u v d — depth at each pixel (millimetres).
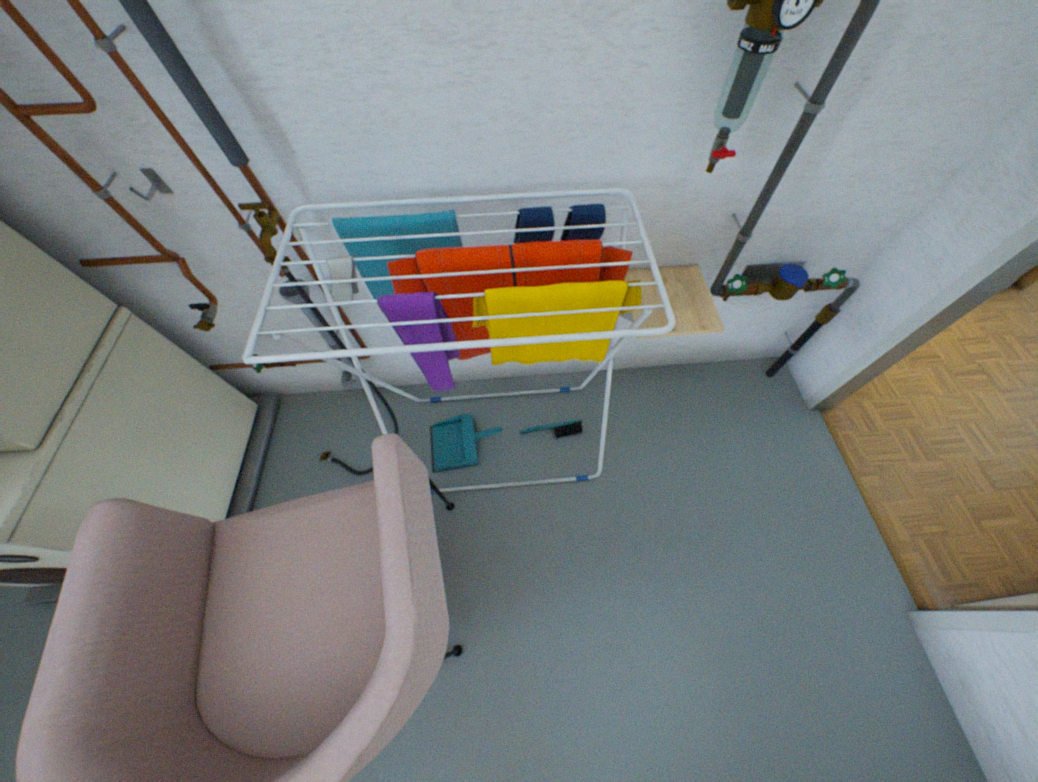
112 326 1096
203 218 1021
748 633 1337
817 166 1050
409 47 757
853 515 1531
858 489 1581
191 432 1325
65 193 935
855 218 1212
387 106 839
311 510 1097
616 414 1744
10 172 885
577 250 854
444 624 928
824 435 1697
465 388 1807
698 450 1661
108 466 1055
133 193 950
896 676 1279
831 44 814
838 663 1296
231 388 1524
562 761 1175
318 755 643
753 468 1623
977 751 1177
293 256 1148
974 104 946
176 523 967
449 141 912
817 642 1325
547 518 1522
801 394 1795
